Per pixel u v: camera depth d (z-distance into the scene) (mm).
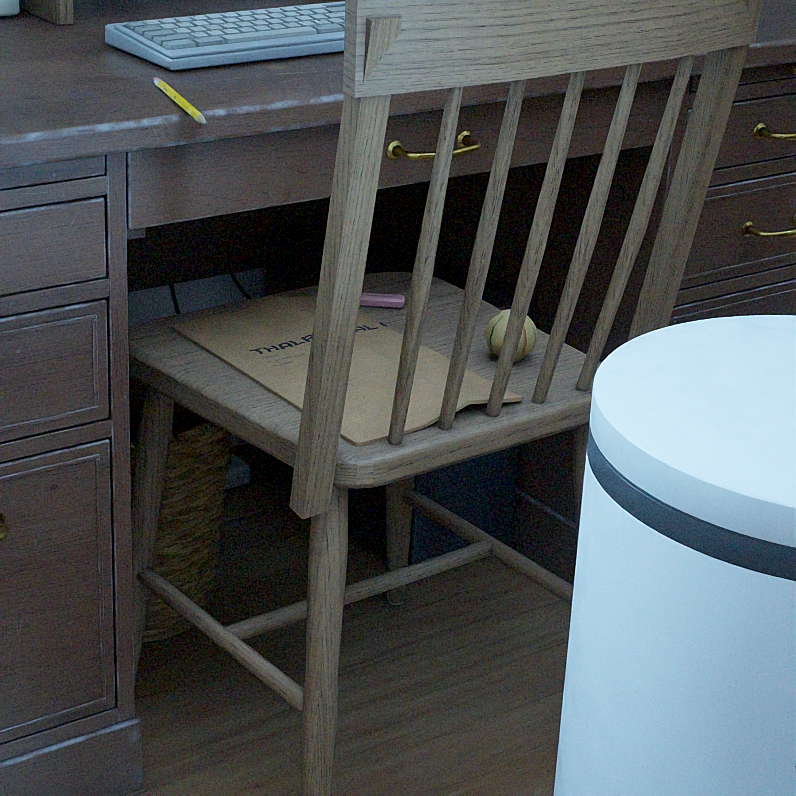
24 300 1637
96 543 1780
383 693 2117
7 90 1688
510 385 1819
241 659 1850
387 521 2250
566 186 2228
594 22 1516
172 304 2597
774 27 2134
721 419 1153
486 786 1955
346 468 1649
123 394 1737
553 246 2272
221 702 2084
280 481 2600
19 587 1744
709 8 1609
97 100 1667
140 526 1979
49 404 1692
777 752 1129
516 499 2433
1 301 1624
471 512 2383
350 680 2140
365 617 2278
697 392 1192
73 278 1660
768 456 1107
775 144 2167
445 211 2444
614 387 1210
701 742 1153
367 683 2136
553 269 2281
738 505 1083
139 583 2007
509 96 1518
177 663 2158
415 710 2087
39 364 1670
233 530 2480
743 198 2167
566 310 1720
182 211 1704
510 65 1476
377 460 1653
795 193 2220
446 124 1485
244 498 2571
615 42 1540
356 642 2221
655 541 1137
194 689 2107
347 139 1455
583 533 1240
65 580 1774
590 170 2185
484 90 1831
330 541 1696
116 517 1784
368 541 2430
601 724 1226
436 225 1537
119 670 1854
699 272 2166
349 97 1439
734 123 2111
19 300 1634
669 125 1661
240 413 1738
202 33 1842
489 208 1572
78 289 1667
